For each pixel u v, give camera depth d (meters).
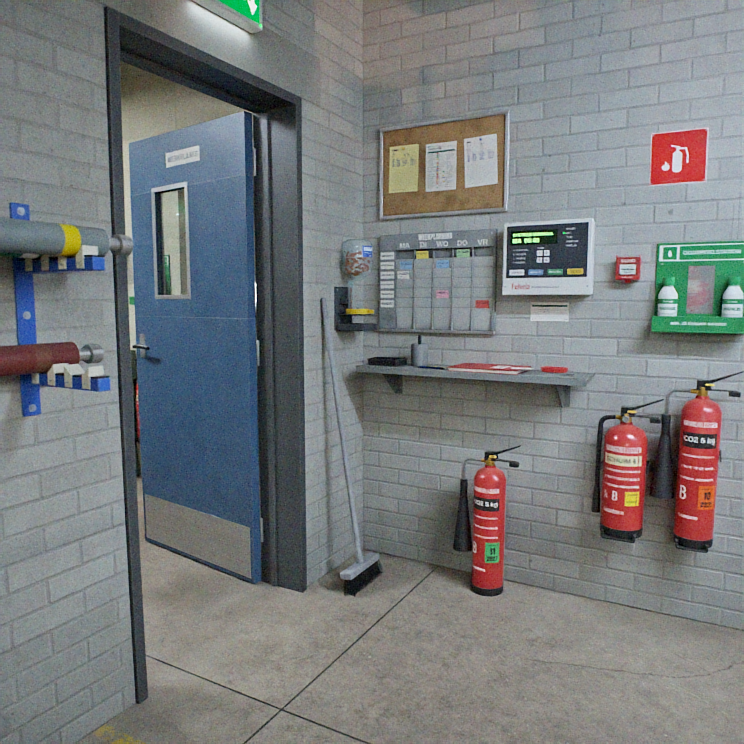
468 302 2.808
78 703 1.788
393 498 3.119
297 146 2.530
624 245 2.478
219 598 2.695
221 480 2.886
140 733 1.837
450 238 2.811
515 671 2.158
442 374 2.683
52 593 1.699
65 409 1.705
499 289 2.746
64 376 1.499
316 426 2.794
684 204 2.358
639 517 2.423
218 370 2.825
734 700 1.980
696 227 2.347
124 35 1.832
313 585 2.824
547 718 1.908
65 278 1.682
